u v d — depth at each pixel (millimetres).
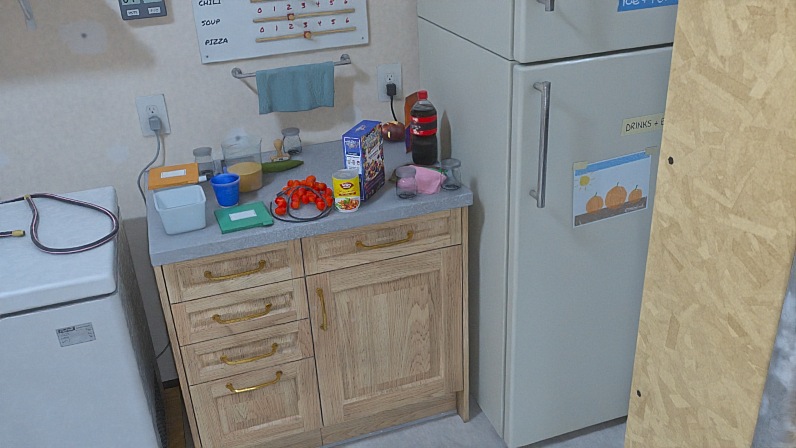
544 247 2078
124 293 1983
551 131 1922
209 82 2376
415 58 2572
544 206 1943
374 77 2552
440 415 2606
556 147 1948
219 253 1953
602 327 2288
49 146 2298
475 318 2462
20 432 1902
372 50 2509
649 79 1954
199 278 2012
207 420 2213
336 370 2293
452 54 2222
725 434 707
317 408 2331
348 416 2387
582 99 1911
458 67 2196
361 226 2061
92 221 2072
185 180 2088
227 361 2114
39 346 1821
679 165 698
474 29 2035
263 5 2317
